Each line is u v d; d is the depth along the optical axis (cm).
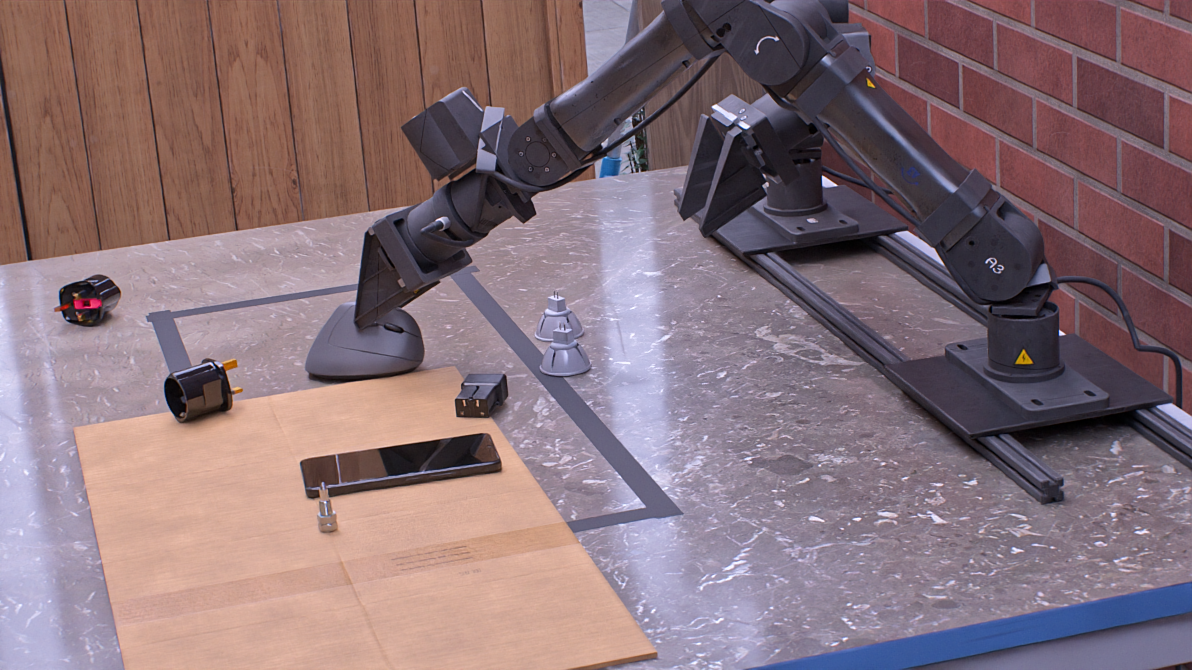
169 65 370.6
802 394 219.5
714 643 173.0
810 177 260.2
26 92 366.2
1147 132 266.6
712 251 263.4
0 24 362.2
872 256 257.3
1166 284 267.8
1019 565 181.5
